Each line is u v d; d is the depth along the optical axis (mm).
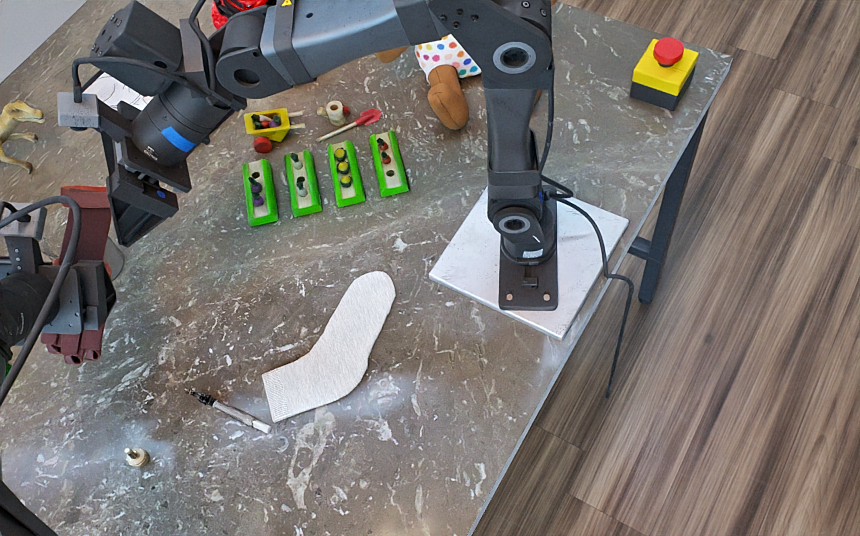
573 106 1150
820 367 1695
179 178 818
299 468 926
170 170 815
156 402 987
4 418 998
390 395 959
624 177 1080
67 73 1289
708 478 1606
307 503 905
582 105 1149
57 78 1286
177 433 964
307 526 893
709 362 1725
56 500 938
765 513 1563
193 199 1137
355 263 1057
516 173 840
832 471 1588
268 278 1059
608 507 1597
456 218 1075
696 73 1155
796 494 1574
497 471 900
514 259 1001
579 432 1678
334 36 682
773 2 2219
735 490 1589
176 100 773
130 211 829
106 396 998
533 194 877
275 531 894
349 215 1096
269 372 982
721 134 2018
